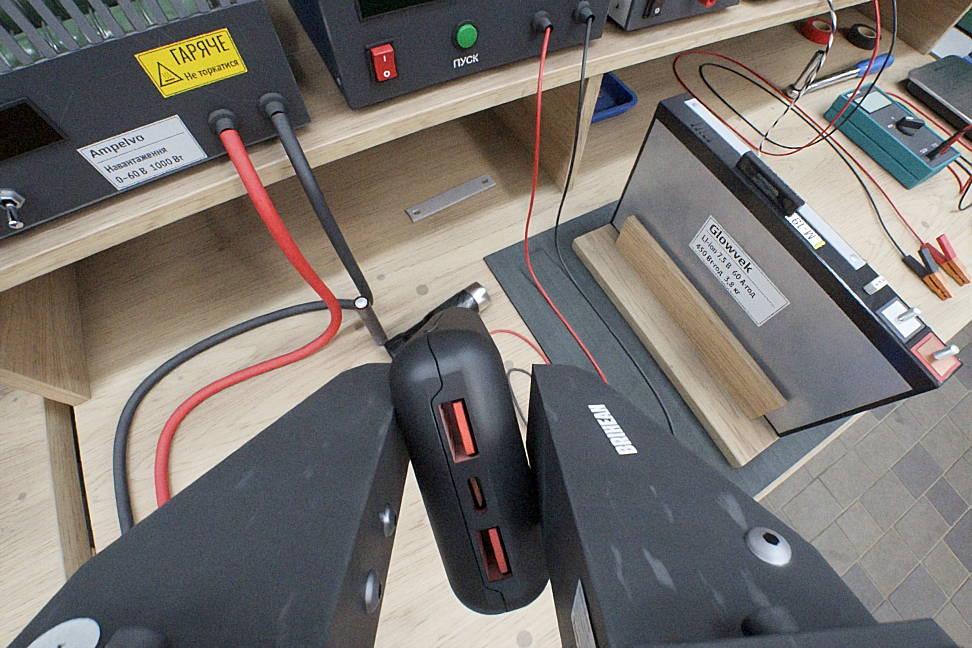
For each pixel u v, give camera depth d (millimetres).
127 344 426
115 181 248
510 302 473
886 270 526
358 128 300
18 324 348
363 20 249
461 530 83
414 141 573
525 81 337
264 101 255
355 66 272
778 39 755
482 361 81
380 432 76
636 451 74
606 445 76
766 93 674
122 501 352
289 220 505
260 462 67
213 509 57
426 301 467
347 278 475
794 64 721
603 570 52
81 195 243
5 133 197
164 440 378
